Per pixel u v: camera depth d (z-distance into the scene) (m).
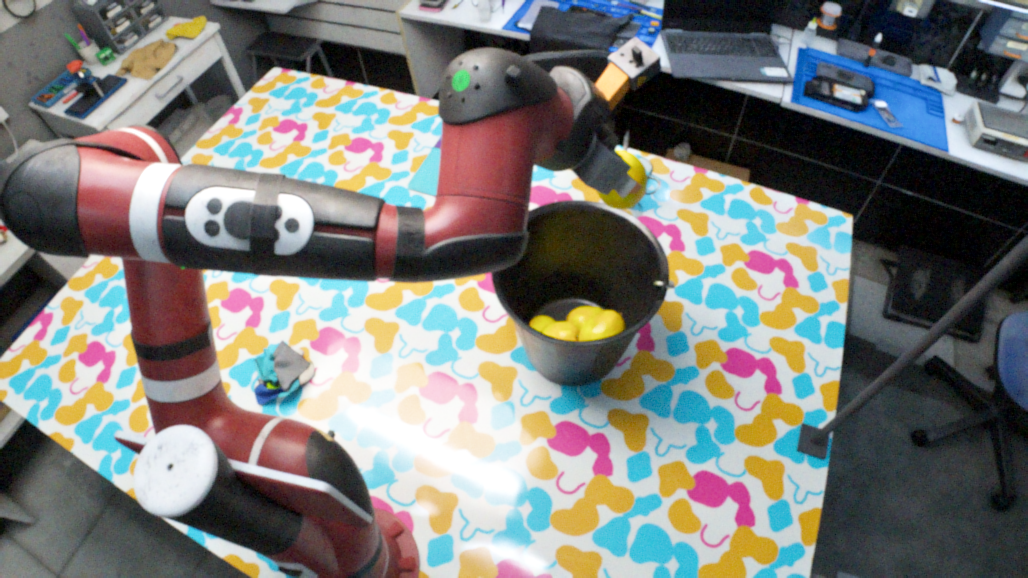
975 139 1.347
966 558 1.515
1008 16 1.267
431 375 1.148
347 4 2.302
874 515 1.616
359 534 0.714
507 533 0.966
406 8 1.797
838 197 2.127
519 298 1.119
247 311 1.247
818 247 1.307
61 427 1.082
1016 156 1.328
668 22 1.623
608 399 1.107
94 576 1.552
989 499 1.611
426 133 1.571
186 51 1.744
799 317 1.198
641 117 2.253
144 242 0.425
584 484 1.013
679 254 1.305
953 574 1.492
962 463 1.687
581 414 1.091
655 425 1.073
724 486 0.998
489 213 0.461
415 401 1.116
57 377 1.153
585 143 0.577
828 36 1.657
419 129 1.583
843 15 1.582
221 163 1.543
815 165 2.064
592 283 1.190
